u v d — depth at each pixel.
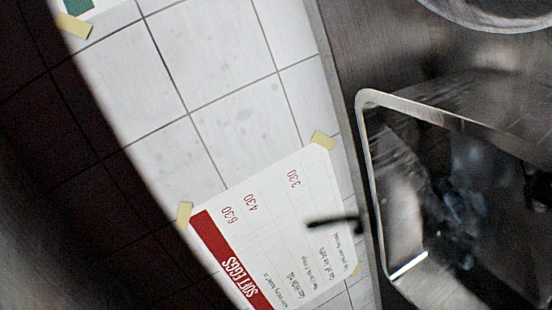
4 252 0.152
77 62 0.220
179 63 0.255
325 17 0.257
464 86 0.231
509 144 0.133
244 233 0.350
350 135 0.322
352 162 0.351
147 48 0.239
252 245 0.361
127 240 0.298
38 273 0.179
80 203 0.264
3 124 0.208
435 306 0.334
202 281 0.356
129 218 0.290
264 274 0.389
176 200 0.303
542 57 0.185
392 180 0.326
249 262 0.371
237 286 0.380
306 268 0.416
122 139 0.260
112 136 0.255
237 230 0.344
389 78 0.309
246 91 0.288
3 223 0.164
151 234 0.306
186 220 0.314
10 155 0.207
